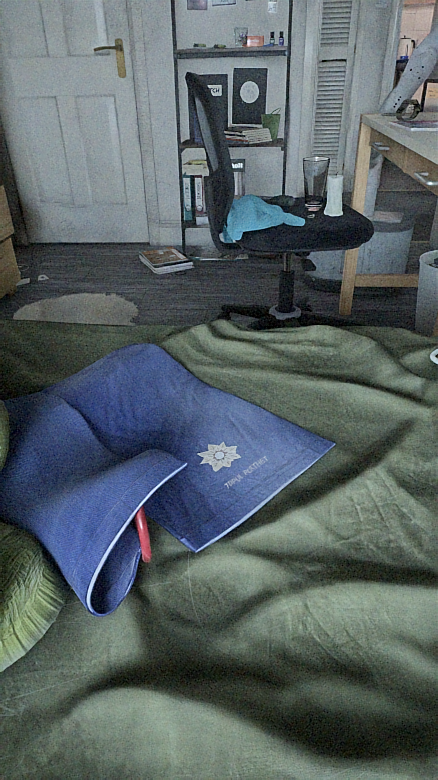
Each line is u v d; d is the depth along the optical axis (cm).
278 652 35.7
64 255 296.0
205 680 33.3
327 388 64.8
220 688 32.6
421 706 32.3
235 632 36.9
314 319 184.0
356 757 28.5
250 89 261.0
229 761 28.7
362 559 42.3
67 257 292.6
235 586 40.3
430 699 32.8
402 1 364.7
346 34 368.7
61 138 282.5
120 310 214.8
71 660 35.7
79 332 81.8
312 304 225.4
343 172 417.5
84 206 300.7
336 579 40.1
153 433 57.5
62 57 260.7
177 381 65.7
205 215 269.2
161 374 65.7
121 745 30.8
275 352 73.2
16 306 232.1
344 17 364.3
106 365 65.2
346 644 36.1
